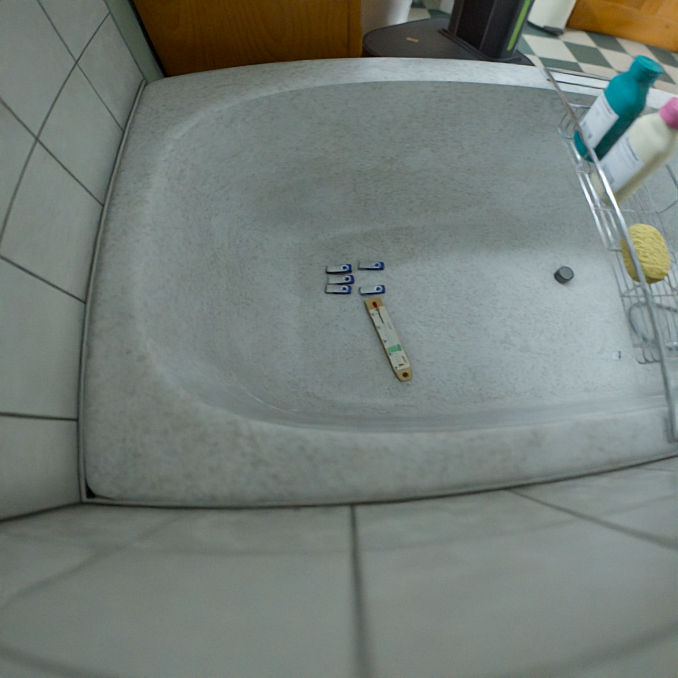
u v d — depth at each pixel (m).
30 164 0.311
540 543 0.196
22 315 0.315
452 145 0.686
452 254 0.887
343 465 0.385
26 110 0.287
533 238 0.901
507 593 0.139
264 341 0.803
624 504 0.240
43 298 0.347
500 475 0.382
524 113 0.595
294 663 0.099
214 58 0.576
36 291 0.336
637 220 0.900
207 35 0.521
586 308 0.857
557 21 1.298
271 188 0.730
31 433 0.312
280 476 0.382
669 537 0.158
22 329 0.314
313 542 0.244
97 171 0.438
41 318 0.343
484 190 0.828
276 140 0.617
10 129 0.271
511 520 0.255
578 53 1.339
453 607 0.133
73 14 0.308
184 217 0.558
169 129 0.496
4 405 0.282
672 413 0.386
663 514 0.197
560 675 0.075
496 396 0.805
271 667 0.096
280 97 0.529
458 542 0.221
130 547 0.225
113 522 0.292
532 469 0.383
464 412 0.755
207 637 0.114
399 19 1.164
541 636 0.099
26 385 0.314
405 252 0.887
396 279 0.870
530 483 0.376
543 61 1.304
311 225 0.872
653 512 0.206
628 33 1.364
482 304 0.857
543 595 0.130
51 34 0.285
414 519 0.292
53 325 0.362
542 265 0.883
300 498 0.376
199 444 0.389
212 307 0.644
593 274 0.880
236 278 0.753
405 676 0.088
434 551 0.209
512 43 0.883
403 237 0.897
